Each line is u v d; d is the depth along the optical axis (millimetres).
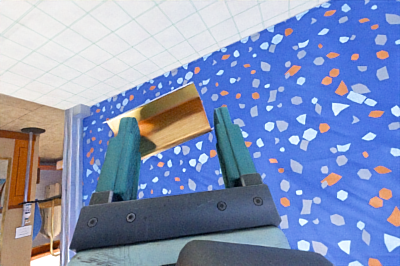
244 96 453
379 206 318
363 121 349
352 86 366
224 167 150
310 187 363
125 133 149
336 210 341
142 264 80
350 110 360
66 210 590
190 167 477
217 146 165
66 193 603
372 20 373
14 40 385
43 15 345
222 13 402
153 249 84
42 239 4055
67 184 600
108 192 113
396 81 340
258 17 427
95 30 392
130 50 461
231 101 465
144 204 99
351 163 344
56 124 2621
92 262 82
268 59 446
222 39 474
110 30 398
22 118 2311
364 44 371
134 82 590
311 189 362
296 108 400
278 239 84
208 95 494
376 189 324
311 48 410
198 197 100
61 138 3162
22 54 421
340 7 402
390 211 311
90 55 455
